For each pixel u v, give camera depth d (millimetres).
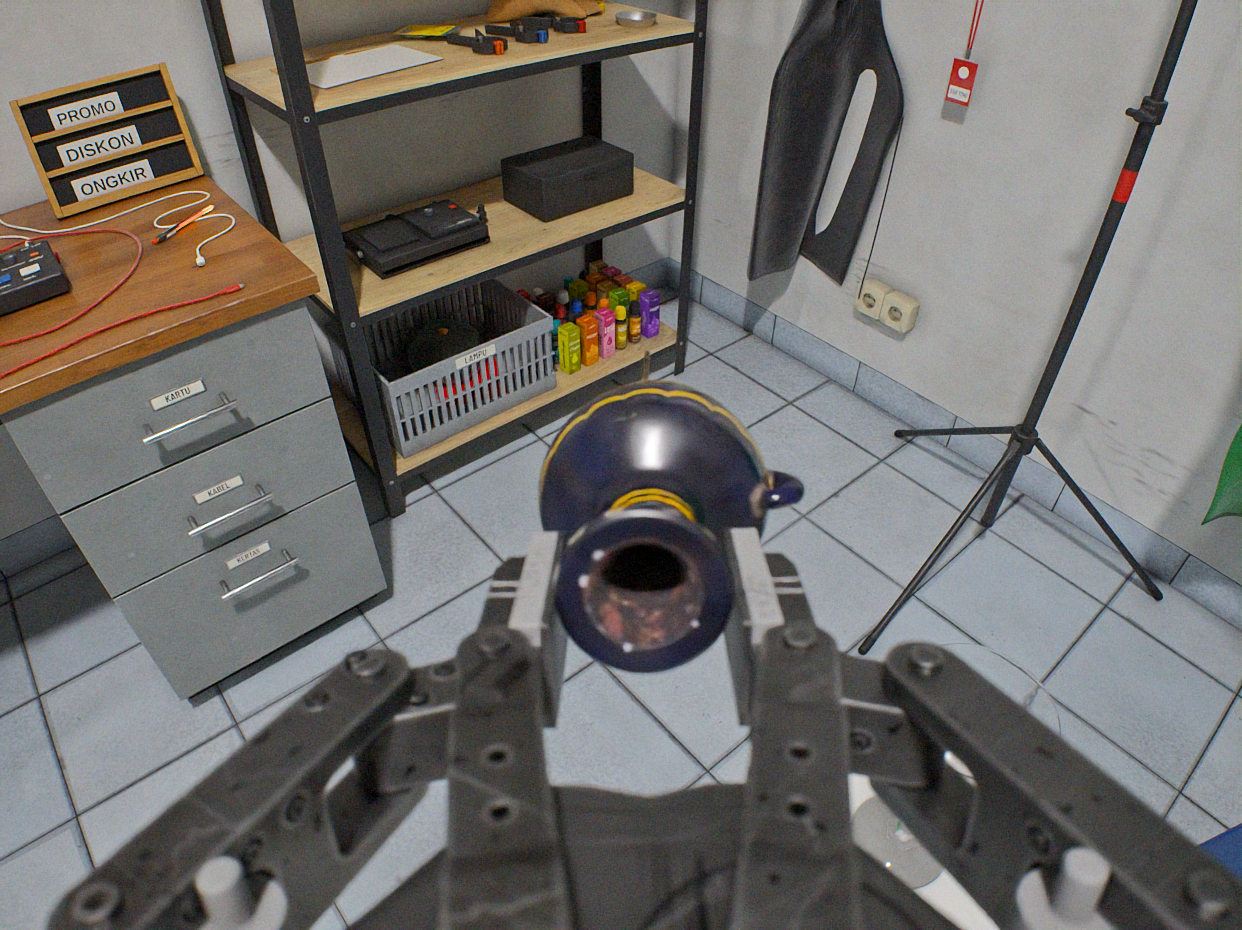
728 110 2047
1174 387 1463
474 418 1822
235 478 1182
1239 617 1537
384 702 113
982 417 1857
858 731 118
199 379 1062
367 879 1193
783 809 86
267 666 1482
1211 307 1345
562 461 178
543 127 1948
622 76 2017
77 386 955
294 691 1443
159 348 992
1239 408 1378
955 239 1708
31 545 1634
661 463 170
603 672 1485
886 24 1598
